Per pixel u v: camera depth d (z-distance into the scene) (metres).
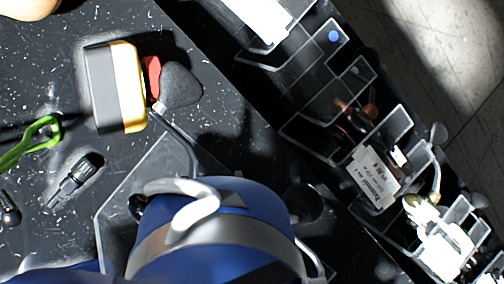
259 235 0.206
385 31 1.696
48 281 0.156
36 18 0.428
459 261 0.686
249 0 0.543
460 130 1.874
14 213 0.283
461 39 1.795
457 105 1.847
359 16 1.657
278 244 0.208
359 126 0.643
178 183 0.231
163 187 0.242
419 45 1.746
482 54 1.837
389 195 0.623
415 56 1.750
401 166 0.616
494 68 1.868
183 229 0.200
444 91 1.816
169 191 0.240
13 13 0.416
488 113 1.902
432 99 1.807
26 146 0.419
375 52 0.737
